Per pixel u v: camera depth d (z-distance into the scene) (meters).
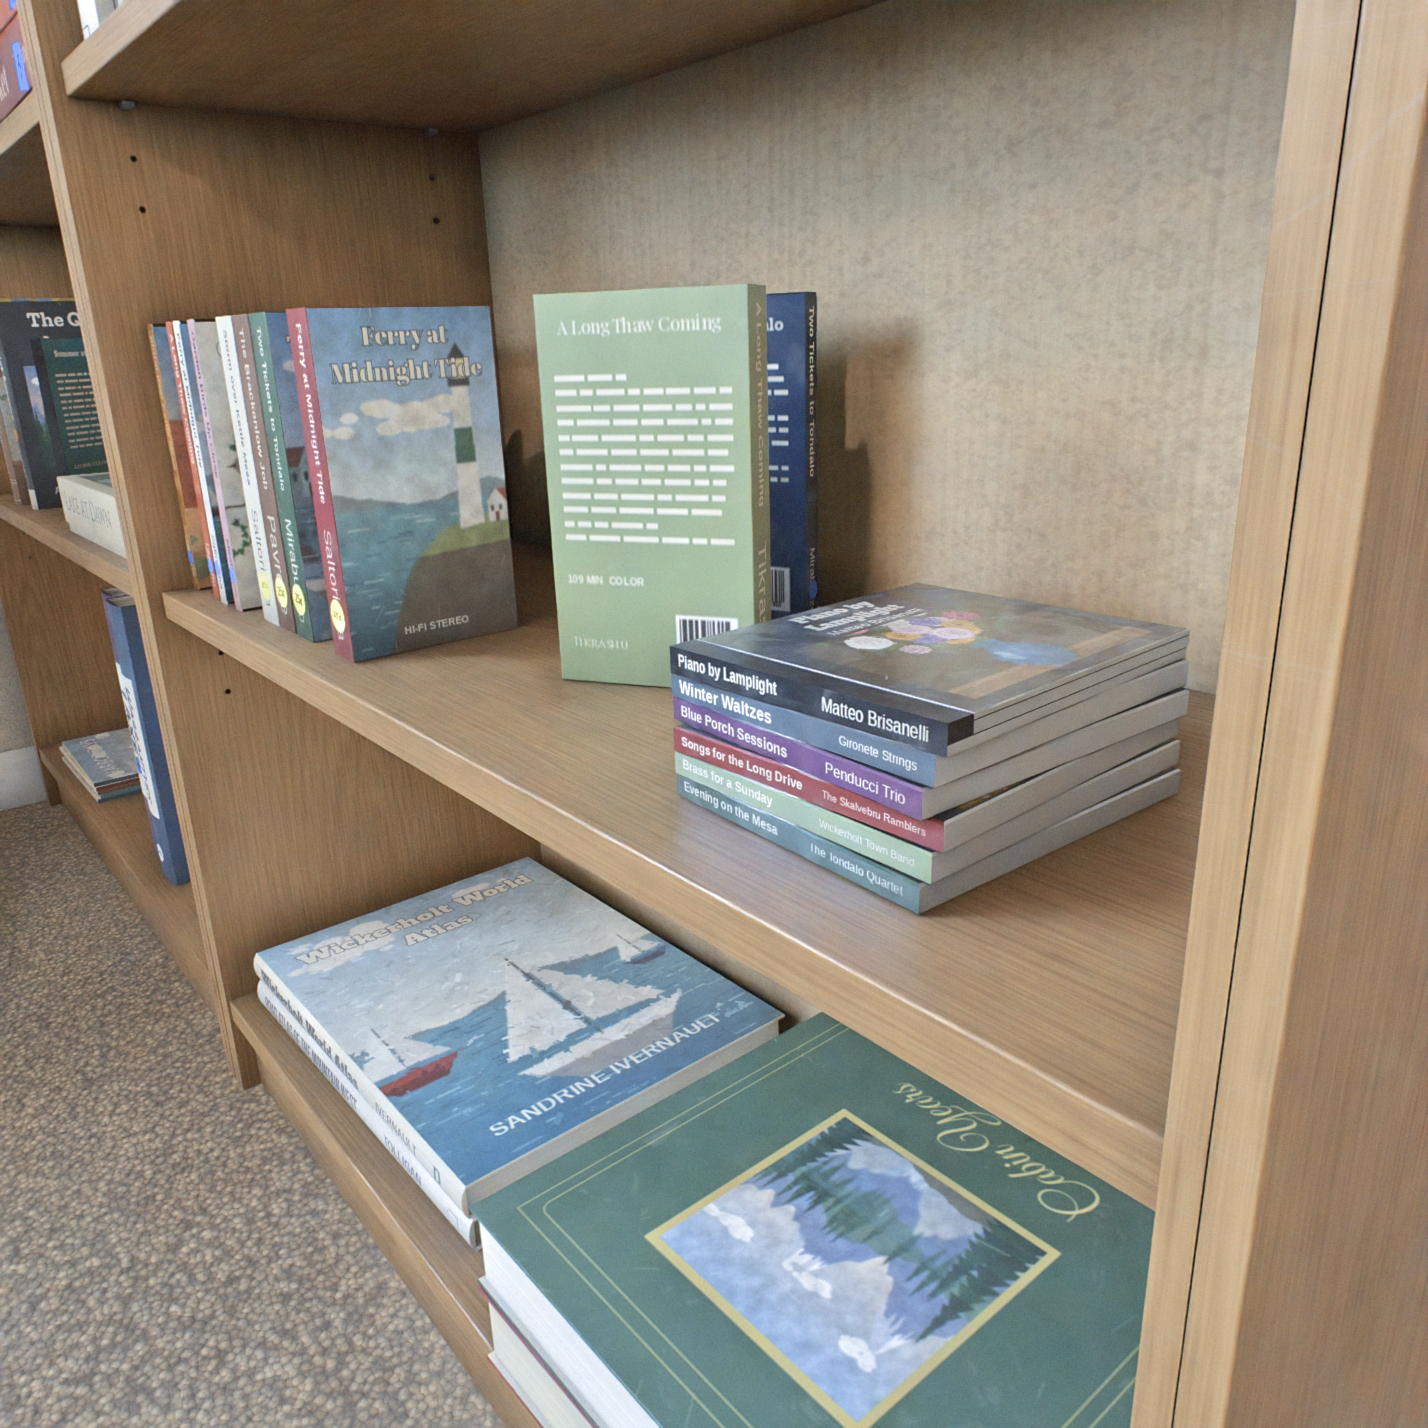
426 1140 0.700
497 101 0.792
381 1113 0.744
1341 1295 0.271
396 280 0.899
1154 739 0.407
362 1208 0.807
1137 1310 0.501
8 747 1.591
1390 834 0.217
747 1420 0.456
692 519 0.534
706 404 0.514
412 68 0.689
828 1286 0.519
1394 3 0.156
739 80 0.677
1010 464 0.589
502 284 0.936
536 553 0.940
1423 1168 0.294
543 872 1.048
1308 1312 0.256
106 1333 0.736
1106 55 0.502
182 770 0.879
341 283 0.872
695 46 0.660
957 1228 0.550
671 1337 0.495
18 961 1.195
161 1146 0.908
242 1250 0.800
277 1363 0.710
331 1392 0.689
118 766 1.423
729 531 0.529
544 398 0.541
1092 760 0.379
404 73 0.701
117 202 0.766
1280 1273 0.235
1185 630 0.405
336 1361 0.710
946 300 0.597
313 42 0.623
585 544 0.557
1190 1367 0.238
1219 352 0.493
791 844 0.382
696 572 0.541
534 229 0.882
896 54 0.587
